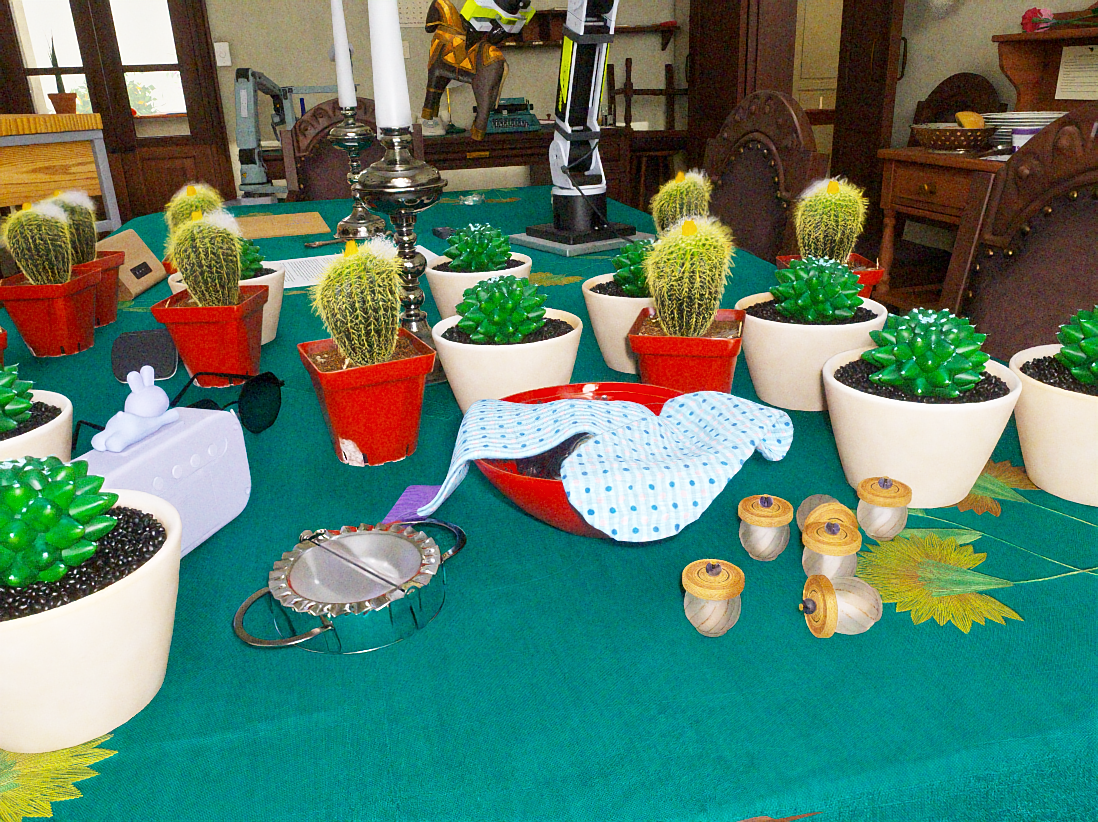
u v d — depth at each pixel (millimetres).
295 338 1015
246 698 419
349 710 408
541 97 5007
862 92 3190
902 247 2776
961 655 429
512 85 4946
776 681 416
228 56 4526
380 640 450
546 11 4582
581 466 487
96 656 371
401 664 439
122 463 495
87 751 389
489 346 674
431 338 857
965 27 2775
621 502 470
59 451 564
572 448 526
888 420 540
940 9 2750
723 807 344
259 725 400
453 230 1618
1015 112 2454
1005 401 531
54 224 953
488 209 1963
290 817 349
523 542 550
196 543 553
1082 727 379
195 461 547
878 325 708
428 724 397
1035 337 896
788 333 703
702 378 678
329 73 4696
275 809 353
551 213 1871
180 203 1050
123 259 1112
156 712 411
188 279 831
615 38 4996
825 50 6135
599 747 379
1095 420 531
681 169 5201
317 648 449
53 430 552
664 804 347
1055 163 894
